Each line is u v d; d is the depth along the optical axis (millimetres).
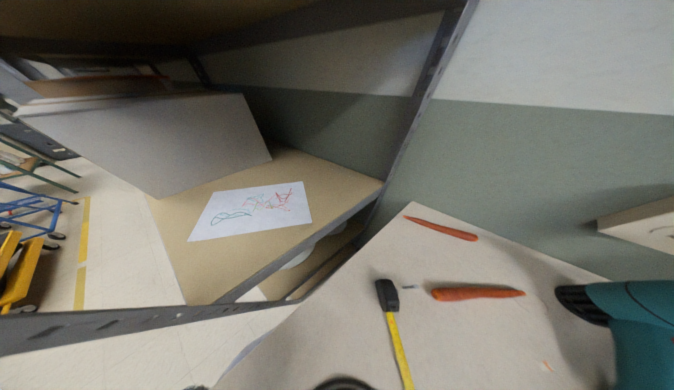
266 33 403
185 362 763
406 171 429
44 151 2432
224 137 456
